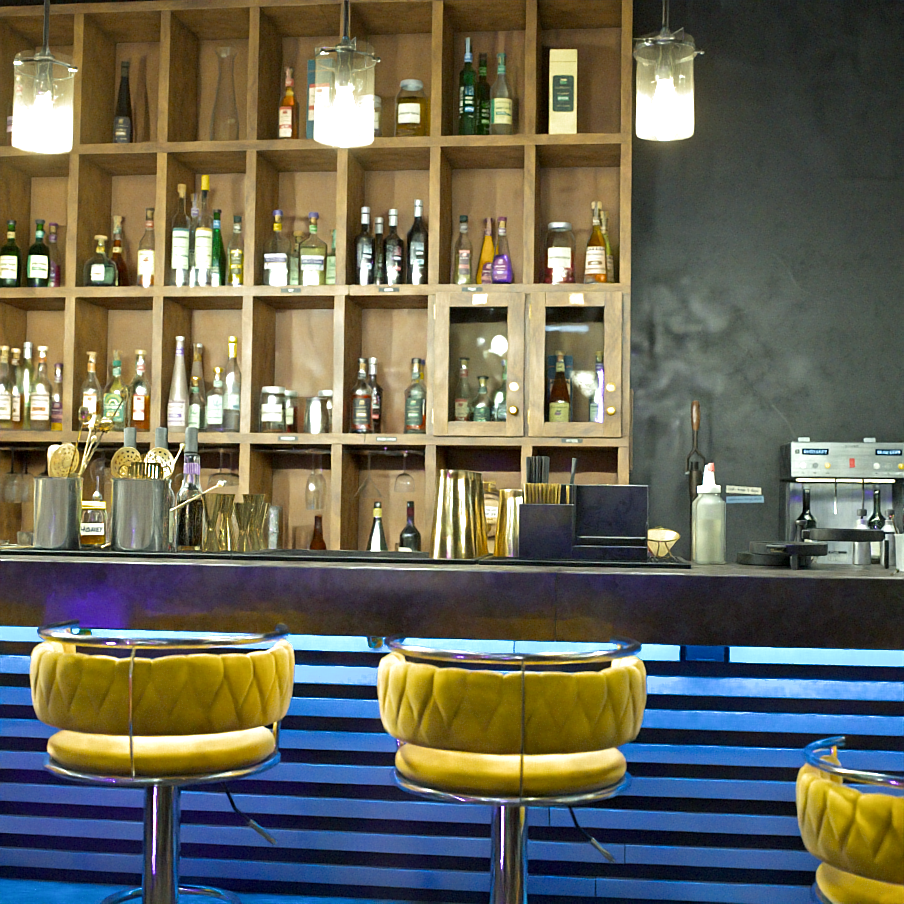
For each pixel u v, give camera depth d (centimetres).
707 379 504.9
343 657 258.9
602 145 477.8
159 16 504.2
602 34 510.6
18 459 528.2
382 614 238.7
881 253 498.8
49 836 264.8
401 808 254.5
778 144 505.2
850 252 500.3
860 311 498.9
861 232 500.1
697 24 510.8
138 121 532.2
